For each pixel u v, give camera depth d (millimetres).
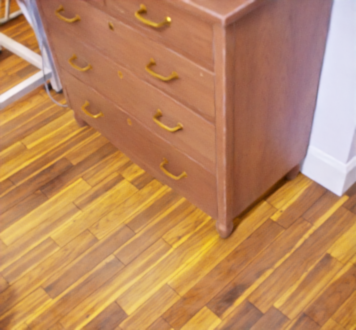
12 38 2669
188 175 1616
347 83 1511
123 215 1821
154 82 1447
